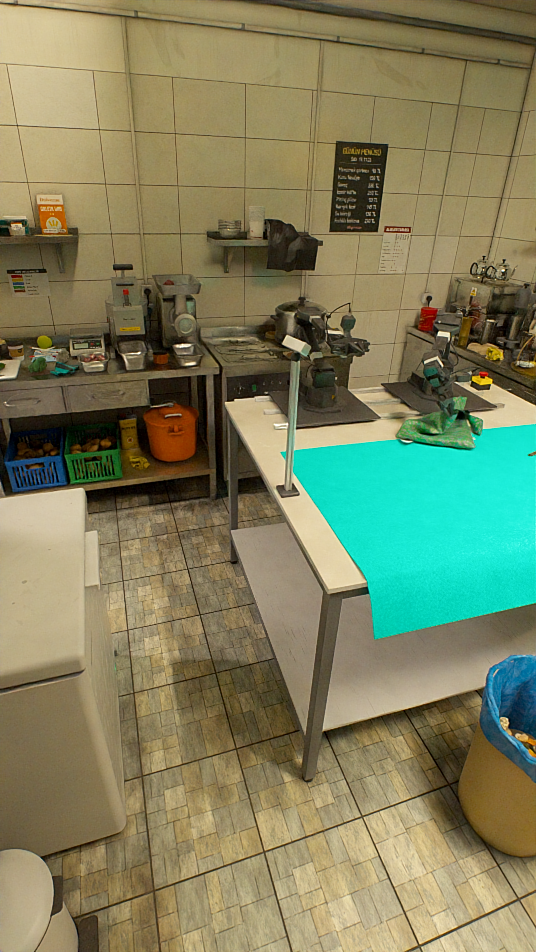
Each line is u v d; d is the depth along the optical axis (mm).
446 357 2097
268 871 1402
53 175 2529
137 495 3138
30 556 1315
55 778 1219
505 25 2816
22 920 1002
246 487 3257
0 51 2229
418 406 2095
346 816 1535
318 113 2750
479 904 1341
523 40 2847
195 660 2042
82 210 2646
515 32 2851
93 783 1278
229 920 1301
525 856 1430
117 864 1406
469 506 1462
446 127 3006
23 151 2441
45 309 2833
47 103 2376
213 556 2631
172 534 2790
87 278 2820
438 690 1682
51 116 2406
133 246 2811
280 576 2170
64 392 2481
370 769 1666
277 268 2870
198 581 2459
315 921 1303
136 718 1810
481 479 1606
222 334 3189
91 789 1289
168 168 2671
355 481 1574
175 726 1785
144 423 3375
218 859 1425
